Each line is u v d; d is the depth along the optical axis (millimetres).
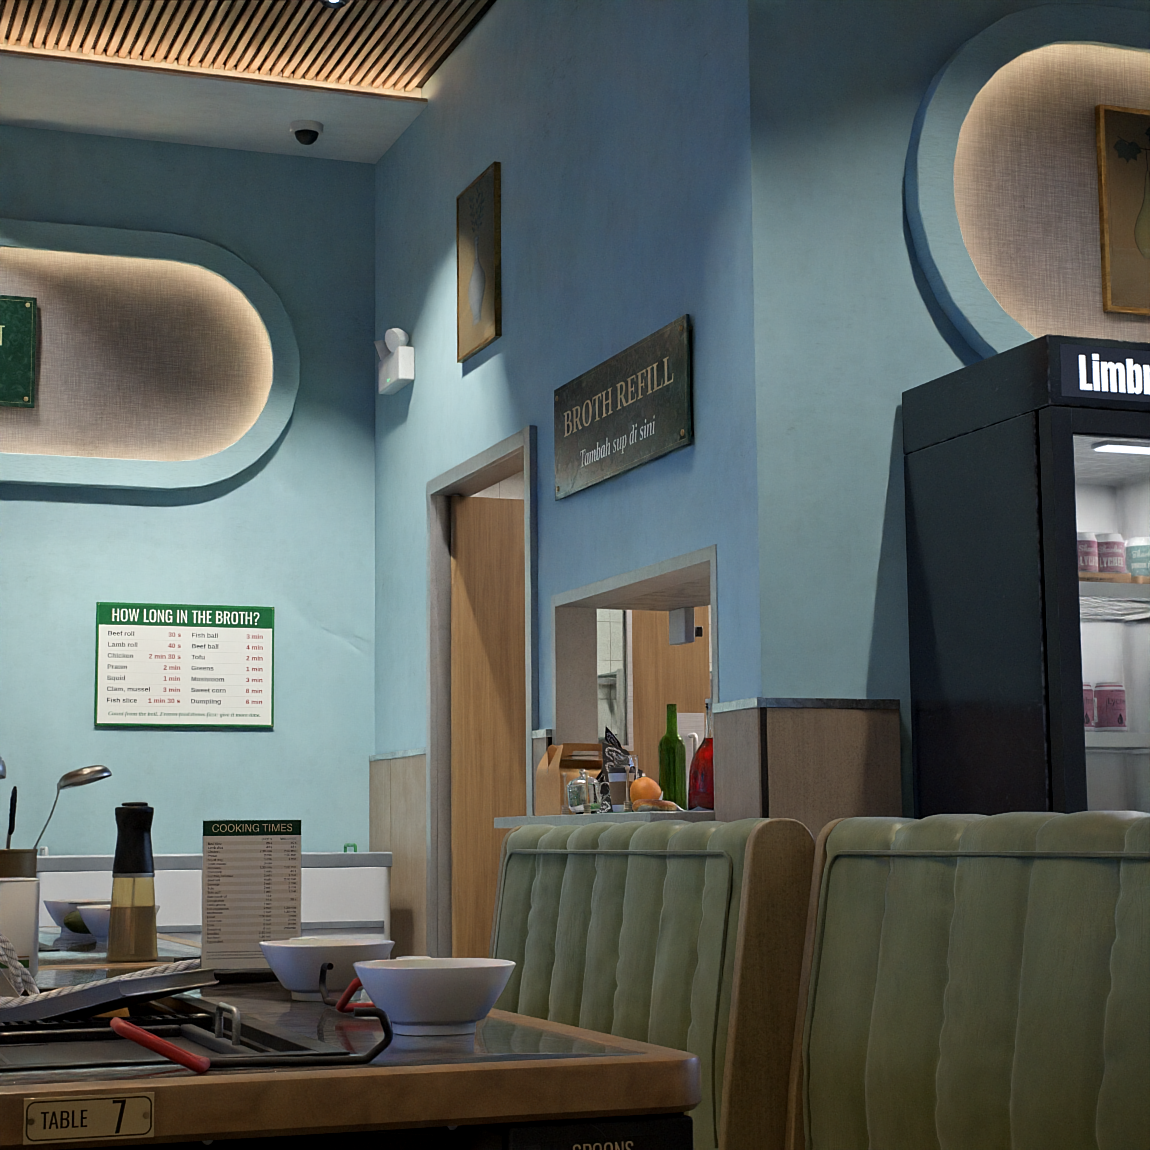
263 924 2198
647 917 3290
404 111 7599
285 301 7995
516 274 6552
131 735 7611
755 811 4790
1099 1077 2302
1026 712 4471
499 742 7198
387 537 7843
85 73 7198
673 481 5344
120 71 7181
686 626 6312
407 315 7689
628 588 5684
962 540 4736
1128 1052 2243
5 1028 1713
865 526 4968
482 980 1557
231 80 7292
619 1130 1372
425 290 7483
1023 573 4500
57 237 7665
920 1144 2628
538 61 6424
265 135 7843
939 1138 2586
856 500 4968
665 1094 1379
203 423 7829
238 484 7852
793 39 5052
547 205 6305
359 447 8030
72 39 7130
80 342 7706
